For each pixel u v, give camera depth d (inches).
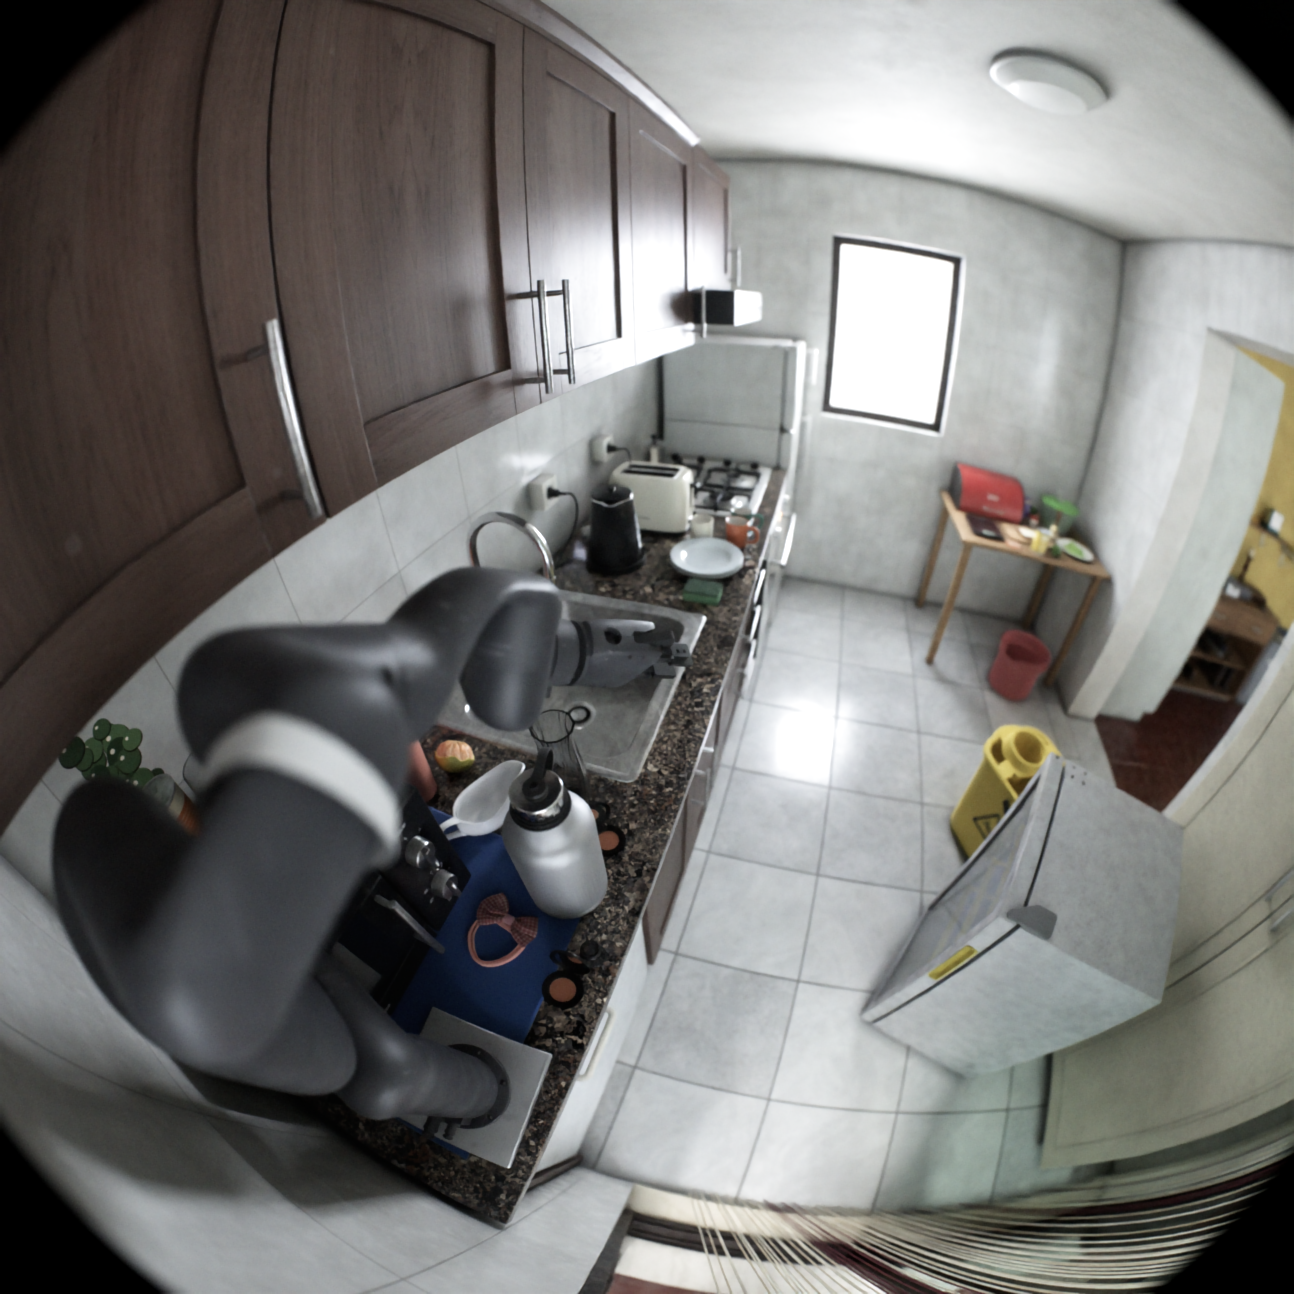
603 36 24.37
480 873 29.08
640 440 82.31
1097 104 13.45
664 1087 42.16
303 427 13.93
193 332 8.68
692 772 35.86
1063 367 71.98
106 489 7.57
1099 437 75.10
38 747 5.82
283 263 10.41
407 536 36.78
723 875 64.66
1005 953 27.05
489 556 48.48
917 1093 37.63
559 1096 18.48
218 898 4.36
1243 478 43.62
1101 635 73.73
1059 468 84.49
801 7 17.21
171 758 19.03
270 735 5.59
